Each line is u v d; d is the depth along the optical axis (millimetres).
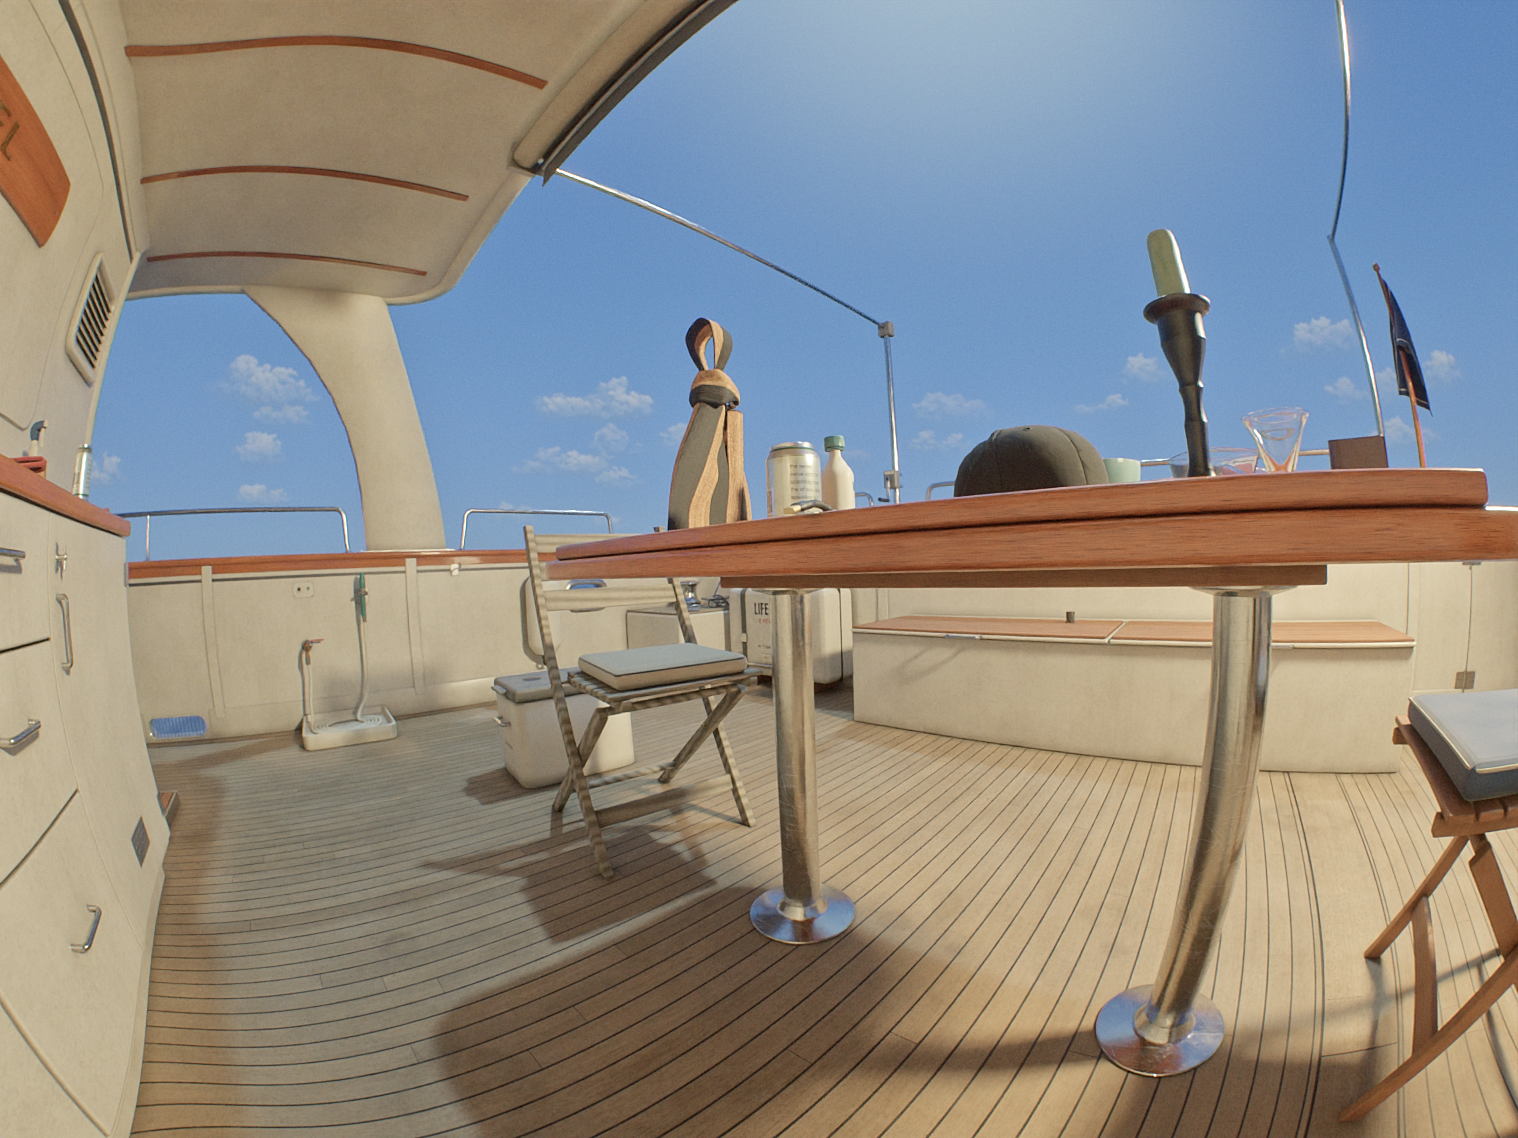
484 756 1910
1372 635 1119
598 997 725
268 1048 320
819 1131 471
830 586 815
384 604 2378
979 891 1027
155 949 300
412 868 1043
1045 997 678
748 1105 519
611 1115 476
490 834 1283
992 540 355
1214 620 534
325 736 1783
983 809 1426
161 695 1359
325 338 1835
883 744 2068
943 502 382
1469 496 143
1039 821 1310
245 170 773
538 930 894
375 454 2241
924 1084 541
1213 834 505
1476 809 190
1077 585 578
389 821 1264
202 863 711
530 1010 665
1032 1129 421
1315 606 1567
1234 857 488
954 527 382
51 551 216
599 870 1145
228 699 1685
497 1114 427
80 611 338
